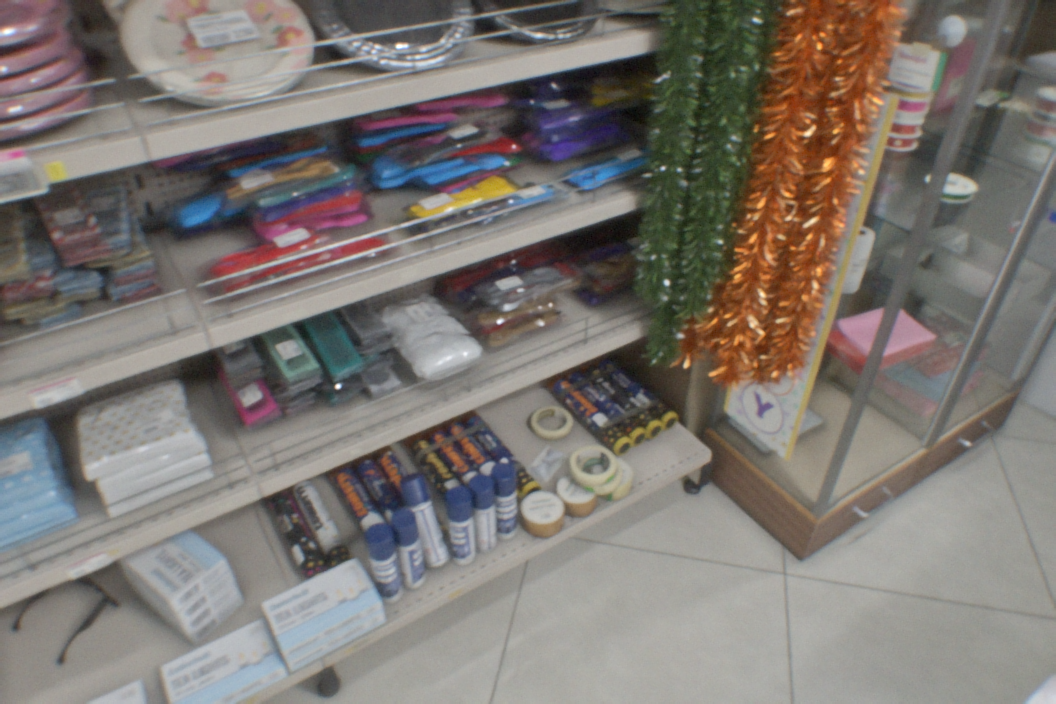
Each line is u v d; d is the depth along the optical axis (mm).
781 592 1704
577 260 1796
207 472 1241
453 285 1602
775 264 1371
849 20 1134
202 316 1070
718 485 1960
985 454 2040
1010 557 1772
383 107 1010
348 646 1425
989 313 1577
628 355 2055
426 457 1747
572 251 1745
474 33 1191
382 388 1389
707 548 1802
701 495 1934
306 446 1309
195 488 1233
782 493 1735
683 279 1427
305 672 1394
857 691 1517
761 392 1661
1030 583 1714
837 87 1200
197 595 1380
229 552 1595
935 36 1052
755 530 1843
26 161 807
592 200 1348
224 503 1219
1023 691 1511
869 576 1735
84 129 885
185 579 1363
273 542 1616
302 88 991
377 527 1405
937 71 1106
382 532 1396
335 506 1694
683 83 1199
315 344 1331
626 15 1274
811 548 1744
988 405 1954
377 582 1456
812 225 1298
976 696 1505
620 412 1862
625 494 1702
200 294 1115
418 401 1400
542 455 1815
